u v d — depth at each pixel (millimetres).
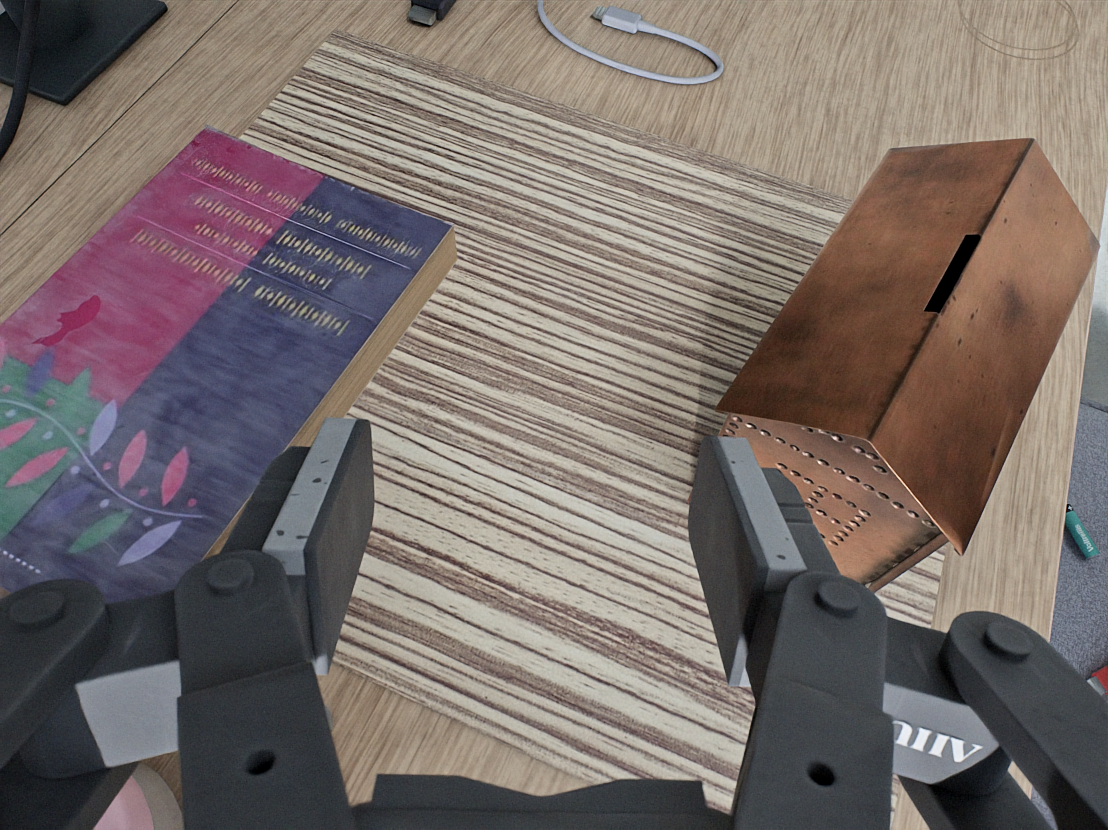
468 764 279
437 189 403
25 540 286
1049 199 281
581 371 356
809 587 99
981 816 95
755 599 106
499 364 356
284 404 313
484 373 353
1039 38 481
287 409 312
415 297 354
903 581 315
